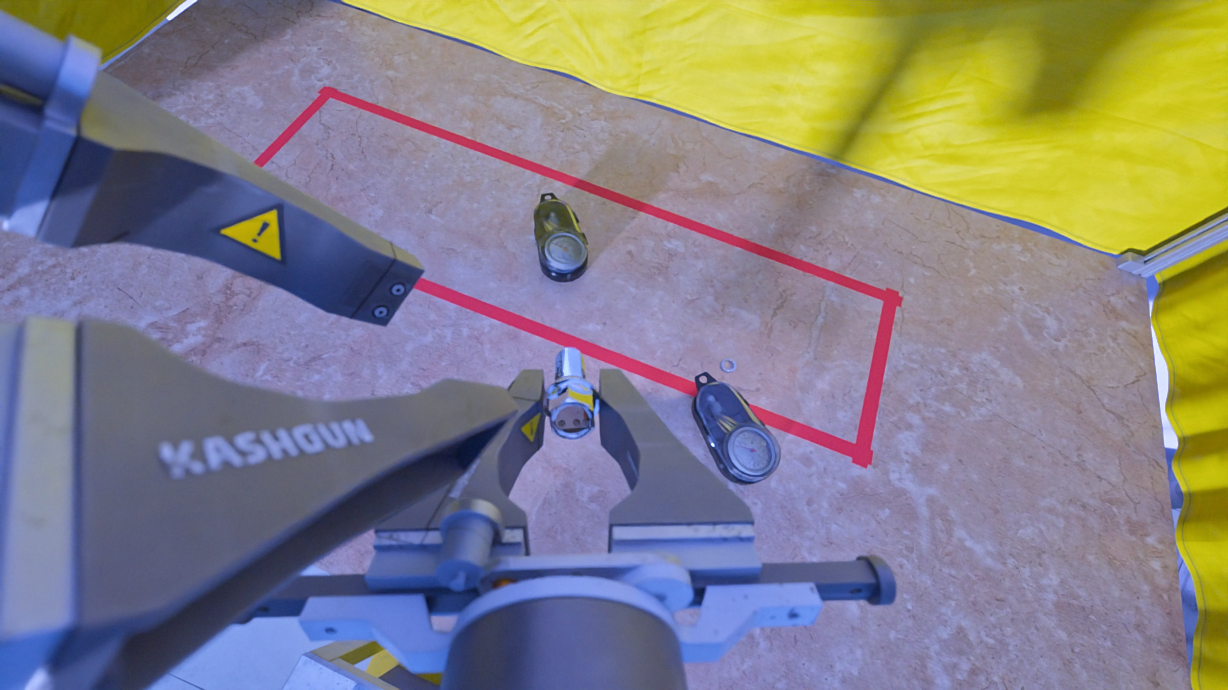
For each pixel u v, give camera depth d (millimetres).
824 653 431
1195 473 501
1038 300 607
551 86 730
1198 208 560
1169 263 601
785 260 613
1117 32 456
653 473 144
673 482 141
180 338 527
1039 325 591
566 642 87
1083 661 438
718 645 110
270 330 537
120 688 51
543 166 660
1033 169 595
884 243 633
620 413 168
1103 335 589
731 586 121
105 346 56
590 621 91
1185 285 584
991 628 446
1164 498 506
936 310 593
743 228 632
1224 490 476
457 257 590
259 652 1032
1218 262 564
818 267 611
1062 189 607
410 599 116
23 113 83
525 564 105
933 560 469
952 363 562
